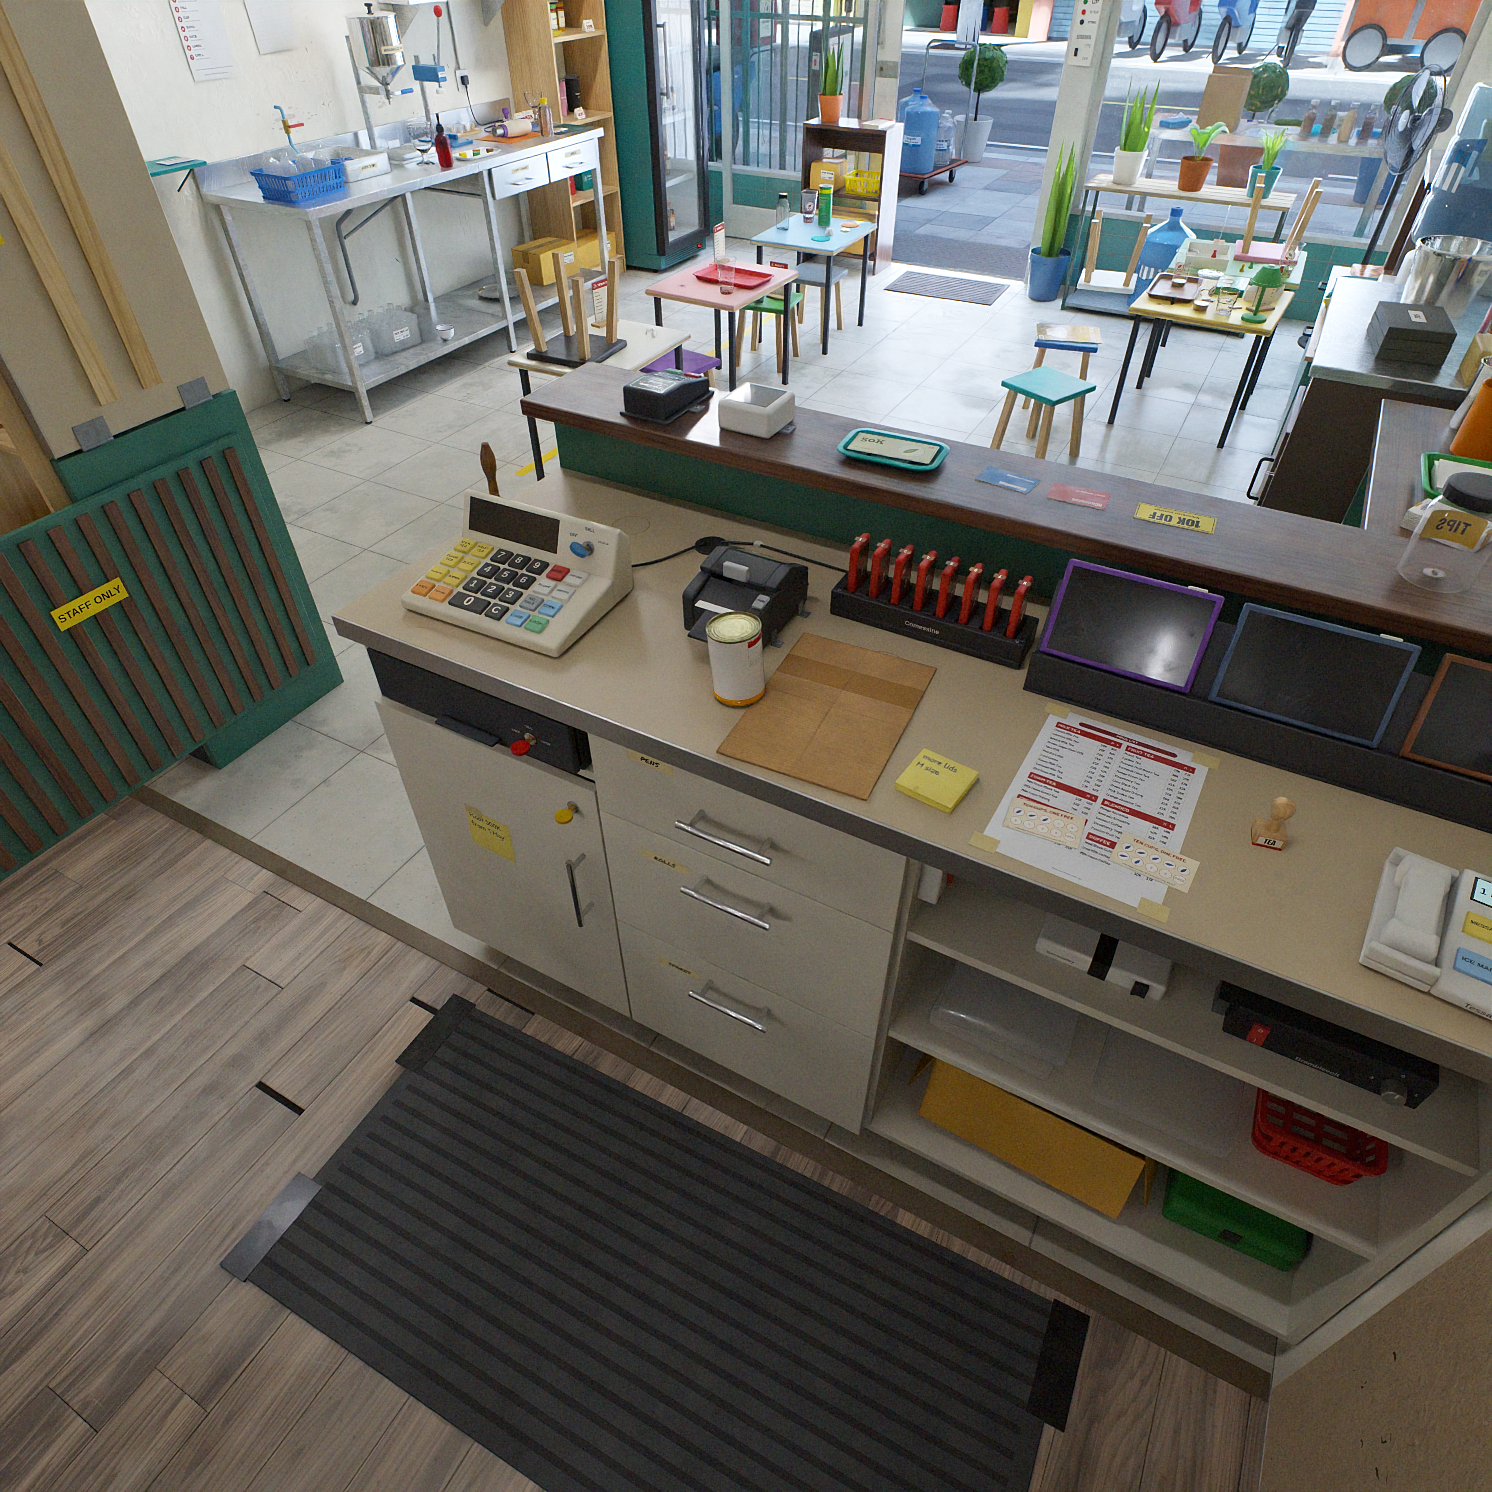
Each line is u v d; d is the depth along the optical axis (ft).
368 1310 5.160
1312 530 4.384
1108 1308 5.170
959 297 17.992
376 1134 5.888
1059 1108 4.594
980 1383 4.901
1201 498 4.616
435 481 12.452
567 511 5.642
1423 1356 3.572
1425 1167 3.953
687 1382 4.906
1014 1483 4.595
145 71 11.511
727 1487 4.585
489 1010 6.562
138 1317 5.153
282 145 13.275
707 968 5.264
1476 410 5.778
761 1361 4.978
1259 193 13.578
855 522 5.241
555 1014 6.529
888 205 18.532
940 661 4.538
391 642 4.704
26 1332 5.100
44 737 6.820
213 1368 4.973
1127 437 13.420
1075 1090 4.662
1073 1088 4.670
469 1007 6.556
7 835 6.839
